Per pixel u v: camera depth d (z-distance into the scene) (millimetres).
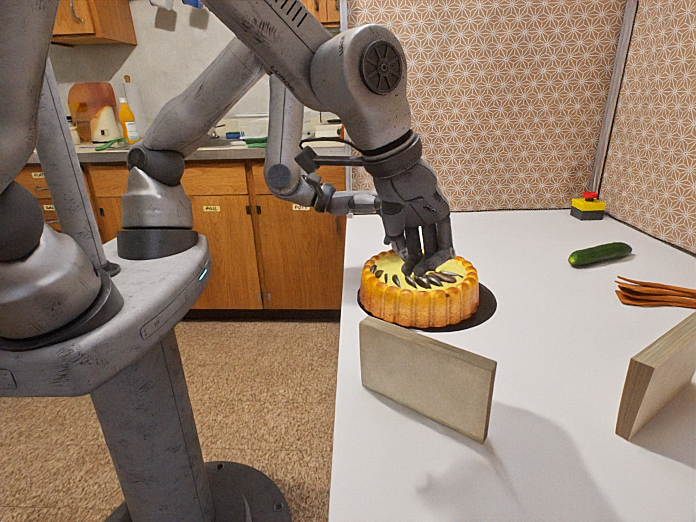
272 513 1104
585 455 451
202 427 1465
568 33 1183
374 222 1307
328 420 1475
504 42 1193
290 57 389
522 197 1371
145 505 839
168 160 831
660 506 394
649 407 469
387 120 378
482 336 675
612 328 686
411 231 515
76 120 2363
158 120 802
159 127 799
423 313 696
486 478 427
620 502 399
